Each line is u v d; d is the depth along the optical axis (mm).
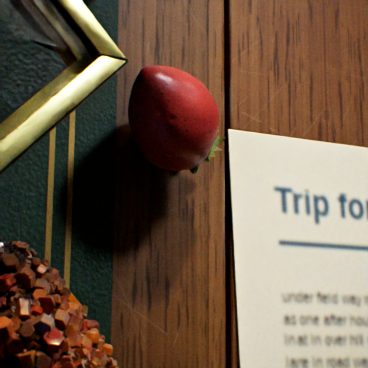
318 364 276
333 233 288
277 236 277
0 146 163
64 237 242
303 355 273
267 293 271
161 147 242
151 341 250
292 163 285
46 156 244
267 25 292
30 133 166
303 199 285
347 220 292
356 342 285
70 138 249
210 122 245
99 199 249
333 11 307
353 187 296
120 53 179
